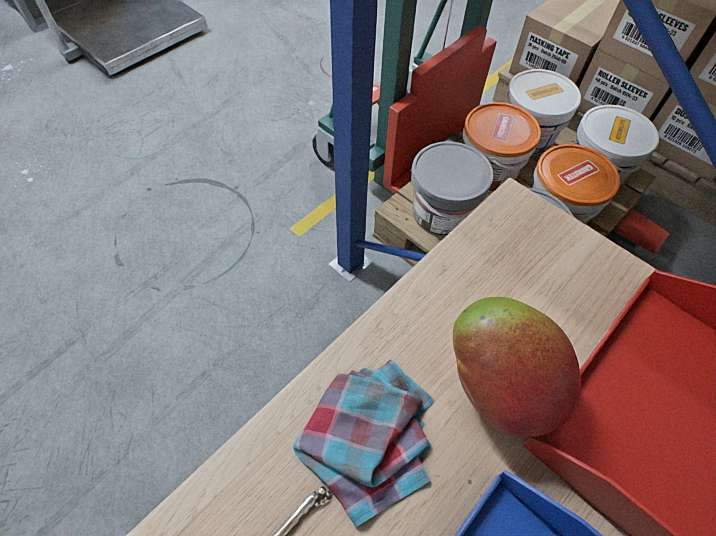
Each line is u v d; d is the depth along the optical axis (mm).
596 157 1477
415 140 1644
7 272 1603
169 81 2144
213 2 2486
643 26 589
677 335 536
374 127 2019
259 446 466
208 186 1824
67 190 1796
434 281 570
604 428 480
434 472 458
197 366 1447
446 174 1422
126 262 1635
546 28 1783
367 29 940
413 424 471
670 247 1727
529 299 561
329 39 2341
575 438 474
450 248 596
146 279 1602
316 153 1879
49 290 1571
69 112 2021
